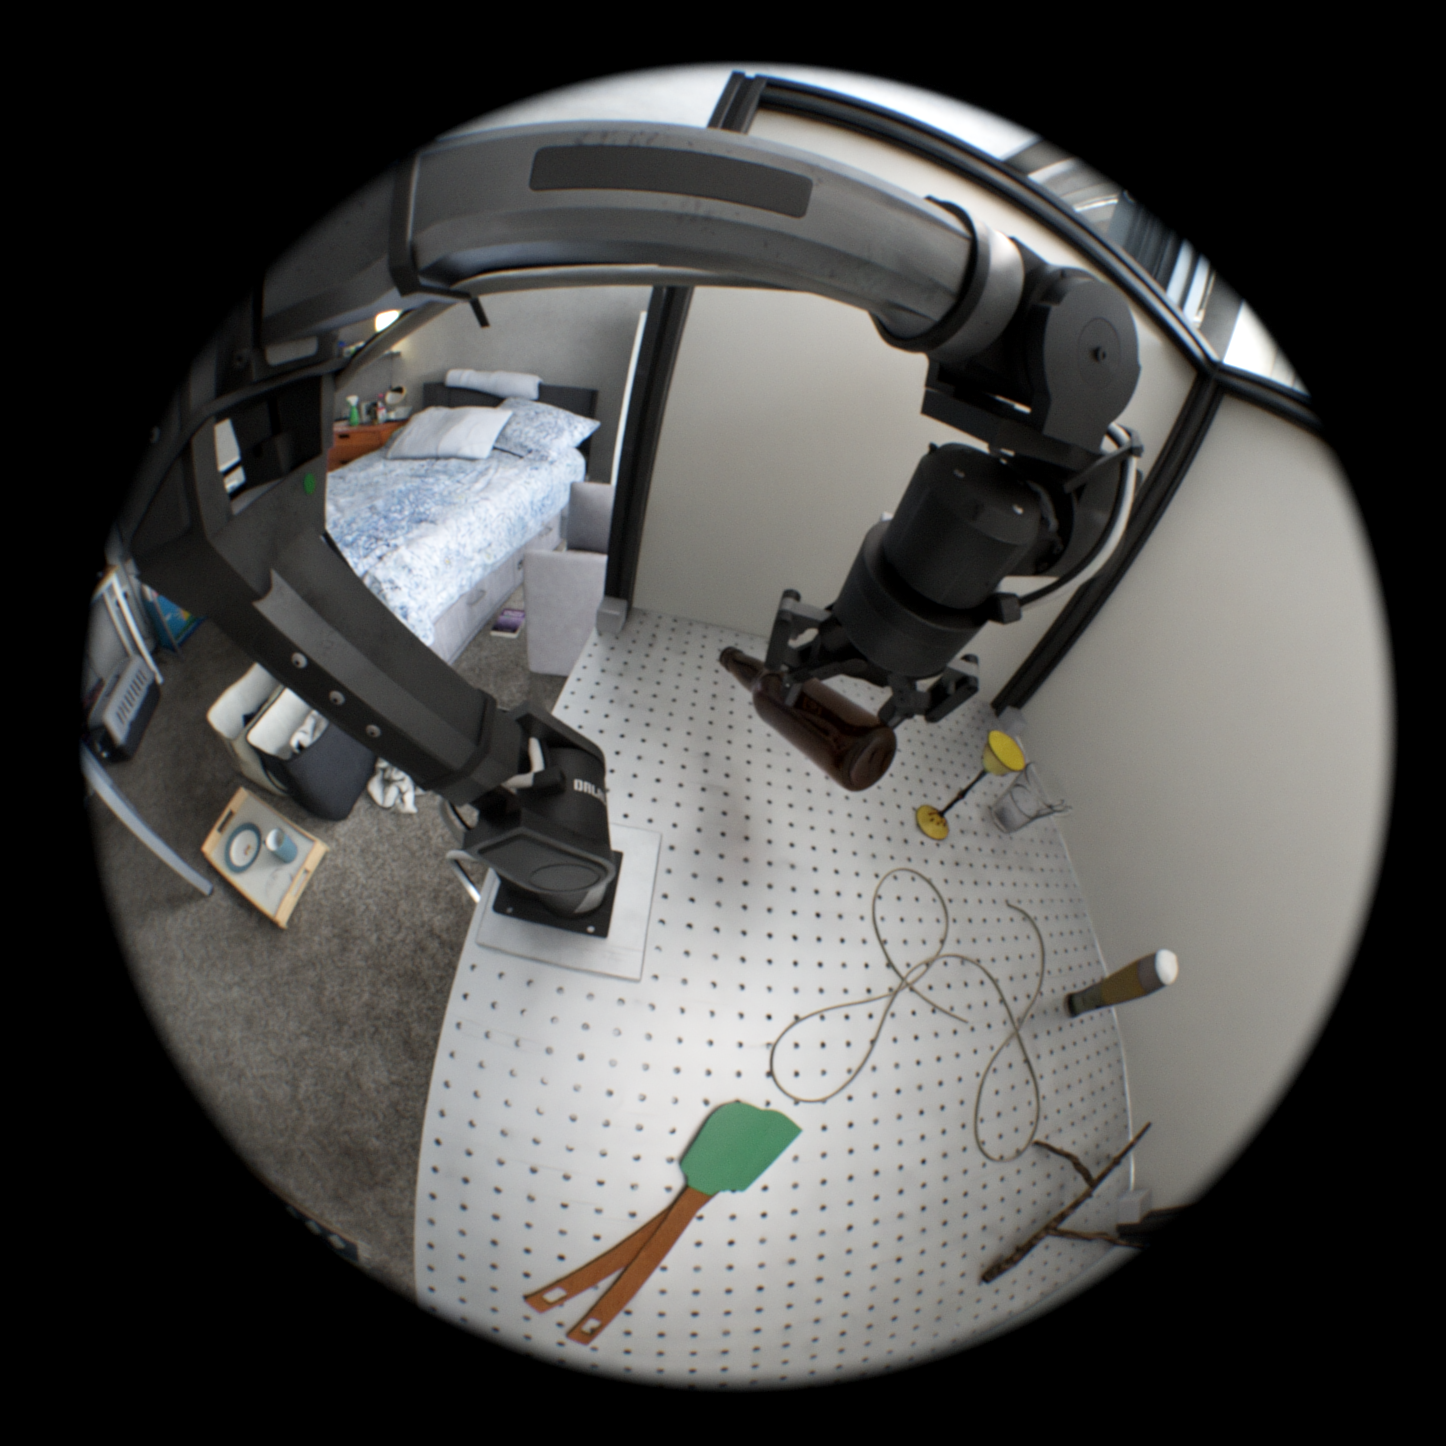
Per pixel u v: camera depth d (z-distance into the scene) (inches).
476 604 63.43
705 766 18.91
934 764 23.33
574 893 10.55
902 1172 8.96
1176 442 13.10
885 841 18.70
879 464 18.73
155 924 16.01
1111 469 4.66
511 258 2.30
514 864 7.75
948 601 6.64
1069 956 16.34
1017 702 28.18
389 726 5.19
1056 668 25.24
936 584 6.44
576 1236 5.95
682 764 18.64
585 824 8.72
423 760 5.91
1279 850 8.12
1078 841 20.81
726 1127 9.24
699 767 18.79
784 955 14.05
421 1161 5.96
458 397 76.74
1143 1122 8.91
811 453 18.64
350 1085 21.99
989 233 2.07
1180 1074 8.63
